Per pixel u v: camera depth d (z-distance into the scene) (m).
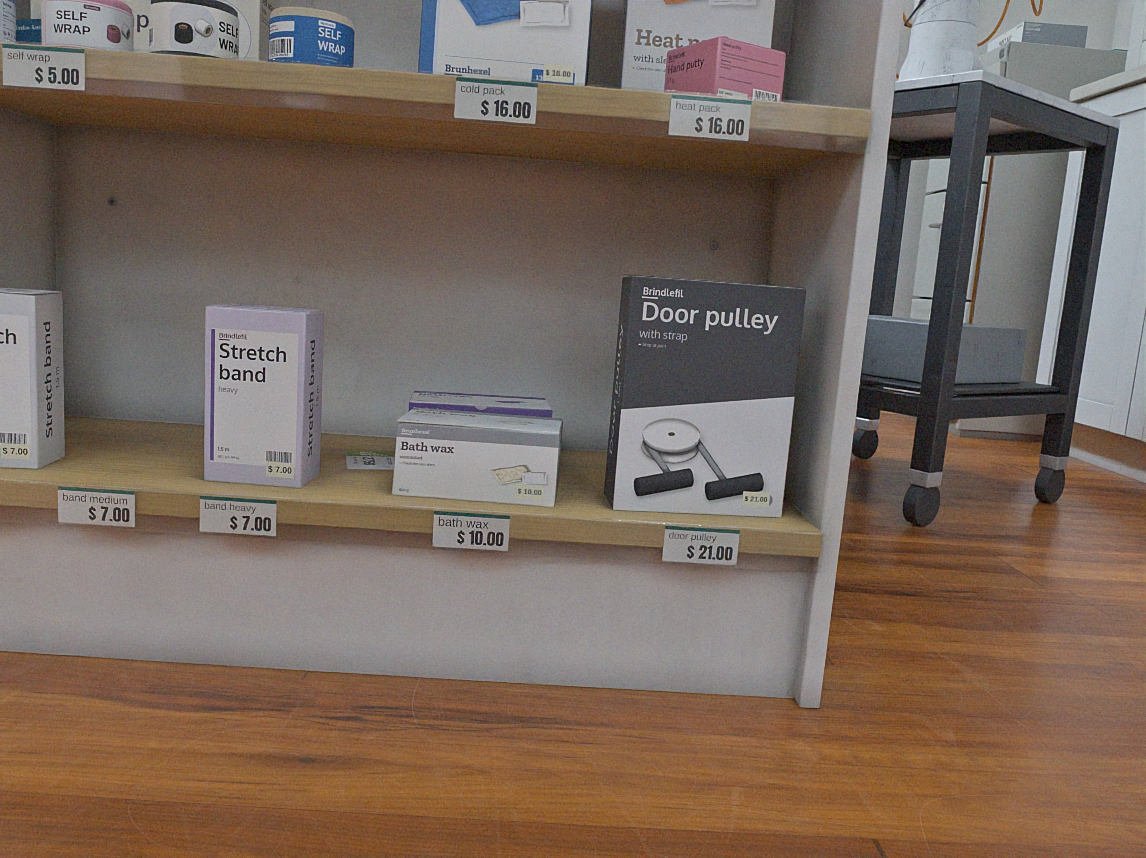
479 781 0.654
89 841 0.554
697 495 0.802
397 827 0.593
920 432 1.470
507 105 0.709
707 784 0.672
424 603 0.801
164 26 0.718
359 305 1.031
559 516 0.766
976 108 1.373
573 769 0.679
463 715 0.749
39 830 0.560
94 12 0.730
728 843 0.601
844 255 0.767
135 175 1.003
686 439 0.792
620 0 0.986
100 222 1.010
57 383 0.819
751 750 0.726
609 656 0.813
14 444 0.784
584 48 0.748
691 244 1.029
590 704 0.785
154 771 0.634
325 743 0.689
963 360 1.590
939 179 2.694
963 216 1.397
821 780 0.688
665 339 0.776
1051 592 1.188
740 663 0.817
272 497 0.758
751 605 0.809
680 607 0.807
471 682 0.810
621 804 0.638
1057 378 1.707
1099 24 2.914
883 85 0.723
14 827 0.561
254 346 0.774
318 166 1.006
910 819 0.644
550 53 0.747
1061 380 1.701
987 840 0.624
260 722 0.713
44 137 0.973
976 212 1.413
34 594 0.791
